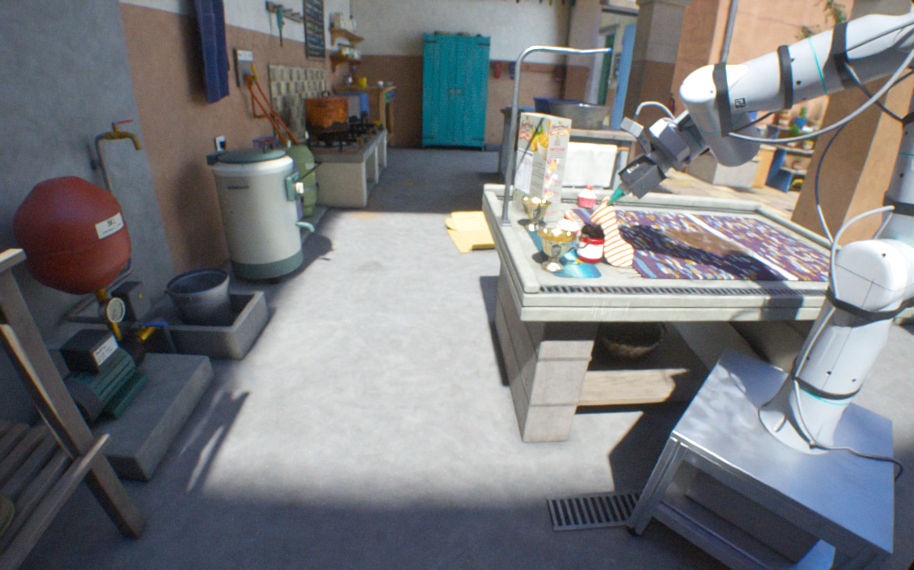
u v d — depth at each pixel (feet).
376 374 4.654
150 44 4.616
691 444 2.390
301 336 5.238
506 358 4.752
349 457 3.598
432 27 16.971
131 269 4.457
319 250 7.751
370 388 4.439
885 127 4.446
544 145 3.915
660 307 2.915
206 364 4.216
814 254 3.792
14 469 2.092
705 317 2.962
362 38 16.332
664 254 3.533
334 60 14.047
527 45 17.447
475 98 17.319
